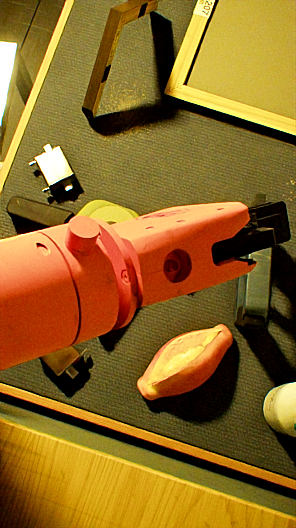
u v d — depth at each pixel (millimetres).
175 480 588
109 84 1062
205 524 579
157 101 1053
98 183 1025
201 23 1061
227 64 1050
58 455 595
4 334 356
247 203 1012
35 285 367
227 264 428
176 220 421
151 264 399
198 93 1034
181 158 1031
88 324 392
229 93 1039
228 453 931
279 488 1043
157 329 973
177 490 585
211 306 978
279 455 929
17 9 2112
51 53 1079
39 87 1066
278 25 1063
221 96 1038
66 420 1011
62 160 1004
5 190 1027
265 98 1036
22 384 960
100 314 394
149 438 940
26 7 2113
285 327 969
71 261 383
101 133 1044
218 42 1059
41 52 2076
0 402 938
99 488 587
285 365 956
